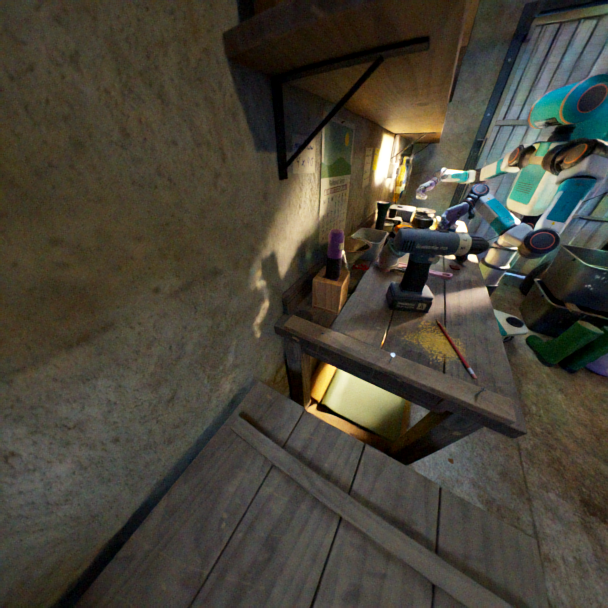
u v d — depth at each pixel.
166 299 0.246
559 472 0.756
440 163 1.893
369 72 0.216
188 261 0.257
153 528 0.262
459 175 1.153
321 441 0.357
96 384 0.200
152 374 0.257
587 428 0.876
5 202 0.117
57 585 0.210
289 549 0.246
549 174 0.691
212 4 0.176
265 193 0.340
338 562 0.235
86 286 0.171
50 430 0.173
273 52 0.200
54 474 0.184
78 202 0.149
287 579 0.225
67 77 0.122
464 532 0.248
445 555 0.233
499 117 1.536
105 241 0.173
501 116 1.527
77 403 0.188
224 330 0.361
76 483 0.205
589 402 0.973
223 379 0.401
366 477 0.309
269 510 0.280
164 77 0.168
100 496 0.234
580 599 0.502
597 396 0.994
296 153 0.319
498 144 1.632
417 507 0.274
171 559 0.238
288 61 0.222
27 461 0.162
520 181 0.831
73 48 0.119
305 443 0.355
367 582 0.220
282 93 0.287
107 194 0.164
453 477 0.784
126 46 0.140
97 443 0.216
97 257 0.172
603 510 0.648
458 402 0.322
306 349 0.566
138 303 0.217
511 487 0.737
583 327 0.980
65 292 0.159
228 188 0.273
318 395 0.904
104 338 0.196
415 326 0.482
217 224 0.278
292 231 0.456
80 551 0.227
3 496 0.152
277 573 0.229
